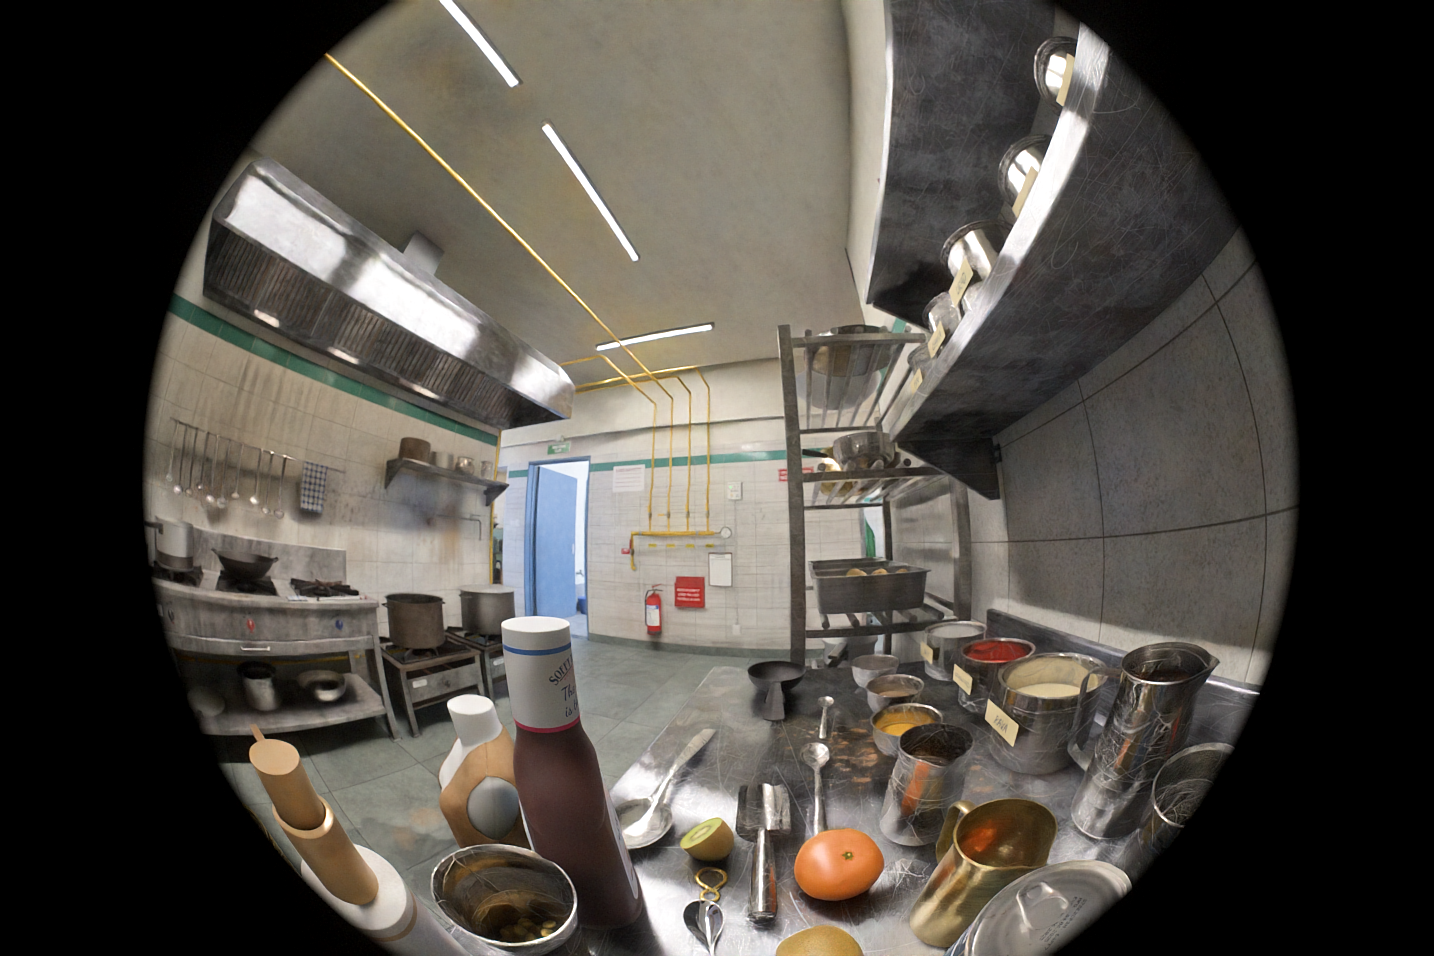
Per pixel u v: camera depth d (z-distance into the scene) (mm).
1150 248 81
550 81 736
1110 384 261
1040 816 77
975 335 288
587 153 1222
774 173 1436
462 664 1683
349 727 776
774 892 128
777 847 193
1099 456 303
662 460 3659
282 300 611
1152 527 193
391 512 1647
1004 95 162
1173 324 120
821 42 618
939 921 53
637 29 558
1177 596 132
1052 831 58
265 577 600
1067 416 373
